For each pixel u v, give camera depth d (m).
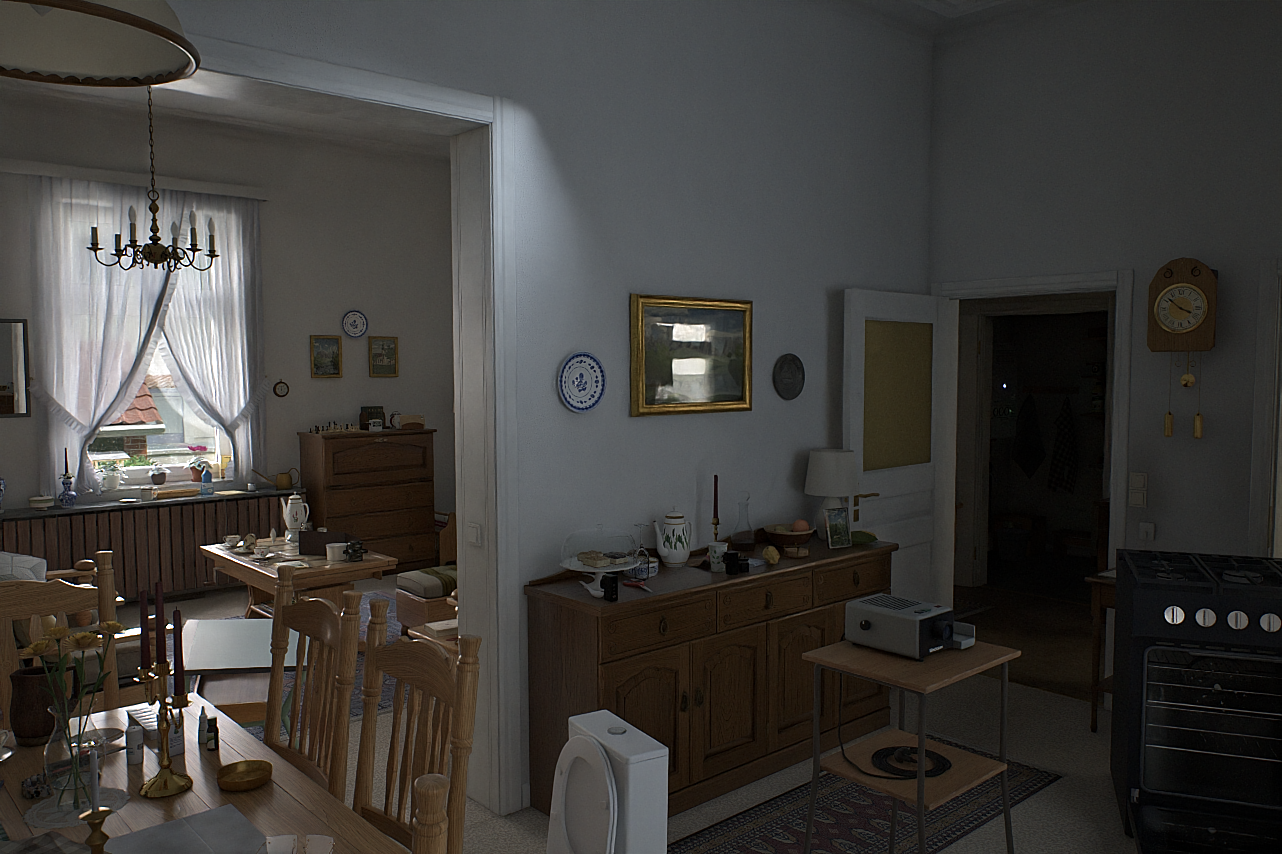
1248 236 4.277
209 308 7.301
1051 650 5.814
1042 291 4.973
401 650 2.295
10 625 2.872
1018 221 5.050
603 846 2.390
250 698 3.229
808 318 4.779
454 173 3.722
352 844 1.934
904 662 2.553
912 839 3.500
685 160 4.183
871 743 2.806
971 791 3.891
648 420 4.116
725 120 4.331
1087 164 4.776
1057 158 4.884
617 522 4.030
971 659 2.577
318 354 7.892
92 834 1.713
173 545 6.985
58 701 2.462
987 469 7.494
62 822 2.028
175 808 2.093
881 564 4.514
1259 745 3.474
